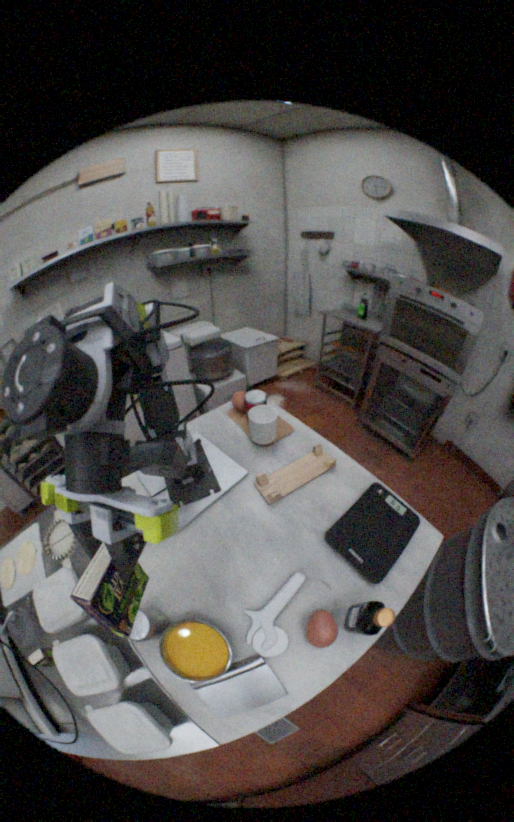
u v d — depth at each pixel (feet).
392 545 1.341
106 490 0.497
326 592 1.237
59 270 2.625
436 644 1.305
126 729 0.335
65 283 3.016
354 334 6.432
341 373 7.292
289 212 4.712
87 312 0.343
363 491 1.728
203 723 0.600
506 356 2.587
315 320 7.513
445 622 1.296
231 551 1.467
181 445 1.432
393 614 0.739
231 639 1.059
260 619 1.120
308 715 1.824
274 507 1.685
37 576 1.130
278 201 4.294
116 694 0.648
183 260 4.044
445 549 2.063
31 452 3.727
